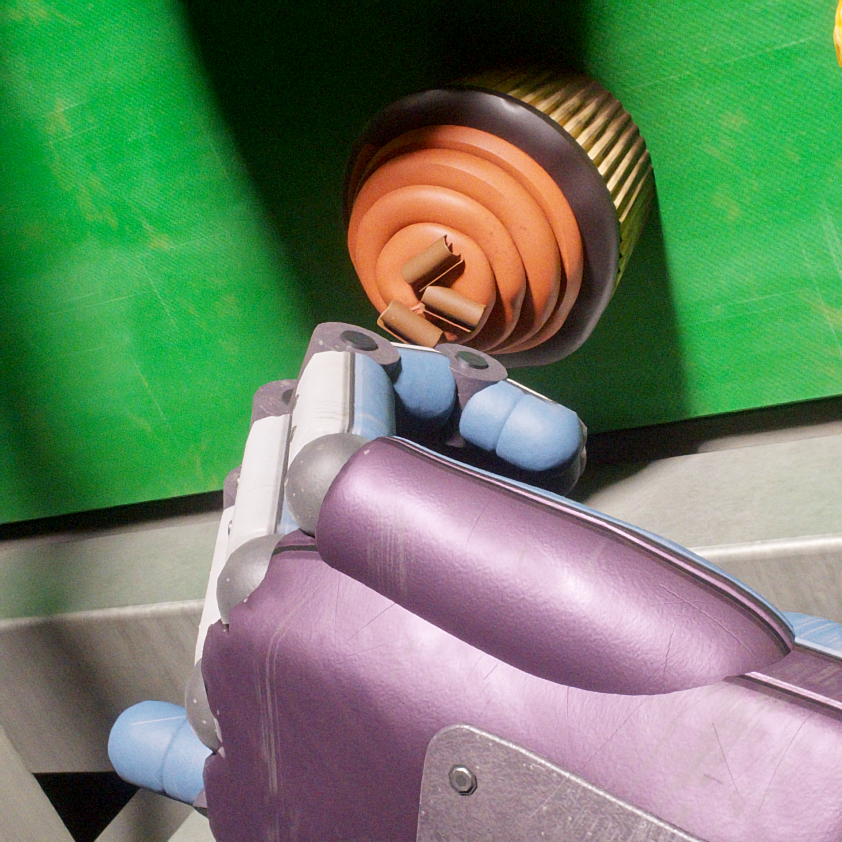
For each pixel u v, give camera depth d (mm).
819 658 174
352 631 187
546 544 179
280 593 193
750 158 367
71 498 536
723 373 399
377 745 186
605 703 175
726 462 398
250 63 415
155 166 447
